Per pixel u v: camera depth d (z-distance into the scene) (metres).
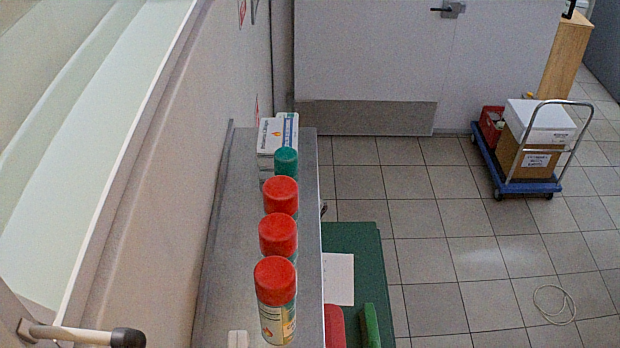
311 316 0.840
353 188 3.027
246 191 1.083
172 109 0.675
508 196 2.989
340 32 2.843
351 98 3.189
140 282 0.524
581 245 2.657
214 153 1.032
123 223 0.494
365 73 3.052
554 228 2.770
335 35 2.857
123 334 0.288
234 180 1.110
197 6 0.899
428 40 2.880
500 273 2.516
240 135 1.241
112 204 0.492
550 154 2.739
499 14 2.812
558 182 2.805
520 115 2.646
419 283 2.475
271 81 3.119
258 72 2.120
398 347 2.183
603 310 2.286
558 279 2.468
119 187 0.514
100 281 0.435
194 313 0.804
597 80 4.296
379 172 3.148
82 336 0.289
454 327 2.262
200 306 0.815
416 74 3.058
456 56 3.039
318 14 2.757
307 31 2.836
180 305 0.708
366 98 3.190
